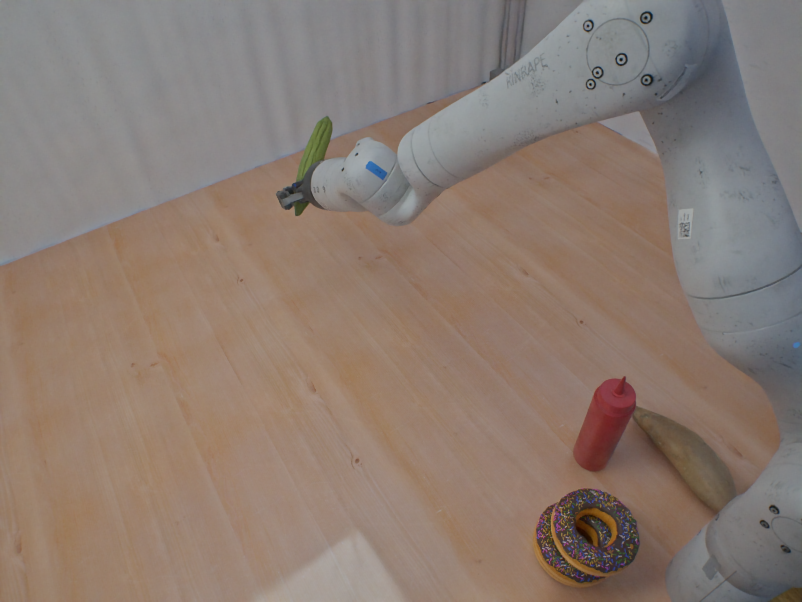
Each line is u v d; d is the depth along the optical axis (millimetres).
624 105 367
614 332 957
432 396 884
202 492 787
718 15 358
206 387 915
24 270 1141
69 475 813
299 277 1087
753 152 389
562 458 800
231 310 1034
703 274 403
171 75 1126
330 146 1420
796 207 1102
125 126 1131
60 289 1095
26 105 1008
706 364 901
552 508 689
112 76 1062
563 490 766
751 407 841
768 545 475
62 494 792
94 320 1032
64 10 951
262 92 1262
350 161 583
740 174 388
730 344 413
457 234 1156
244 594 690
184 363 952
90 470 818
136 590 697
